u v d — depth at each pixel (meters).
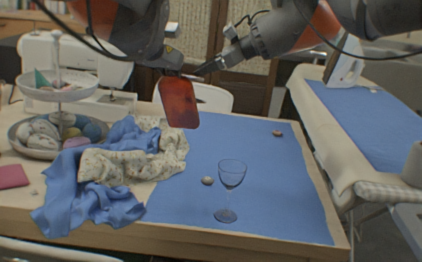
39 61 1.425
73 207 0.969
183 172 1.221
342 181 1.008
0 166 1.099
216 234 0.970
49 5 2.745
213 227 0.983
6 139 1.282
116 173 1.062
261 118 1.768
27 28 2.603
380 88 1.863
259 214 1.060
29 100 1.470
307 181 1.267
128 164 1.107
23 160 1.173
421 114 2.947
